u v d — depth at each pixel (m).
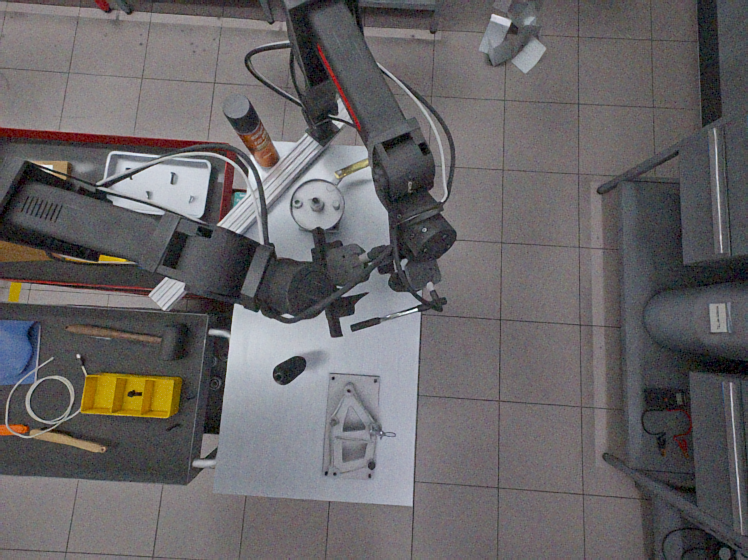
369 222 0.802
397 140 0.369
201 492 1.575
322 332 0.771
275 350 0.766
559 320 1.668
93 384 0.825
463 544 1.546
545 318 1.669
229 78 1.826
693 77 1.821
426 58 1.839
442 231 0.373
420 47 1.847
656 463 1.427
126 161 0.909
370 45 1.848
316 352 0.766
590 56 1.838
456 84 1.820
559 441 1.599
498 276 1.694
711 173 1.142
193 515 1.563
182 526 1.557
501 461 1.589
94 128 1.792
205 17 1.869
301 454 0.739
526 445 1.597
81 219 0.305
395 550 1.543
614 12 1.868
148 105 1.808
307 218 0.754
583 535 1.551
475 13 1.870
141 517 1.563
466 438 1.601
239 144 1.781
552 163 1.765
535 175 1.758
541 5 1.779
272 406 0.752
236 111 0.622
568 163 1.765
